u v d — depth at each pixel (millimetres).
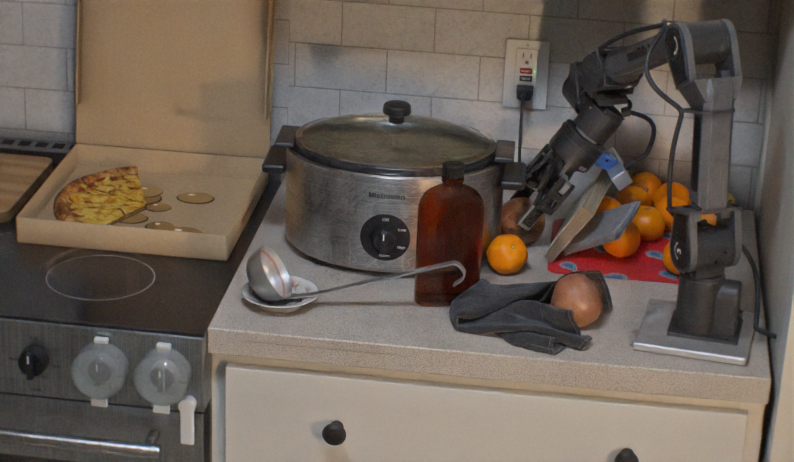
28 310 2714
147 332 2680
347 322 2719
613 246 2939
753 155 3131
